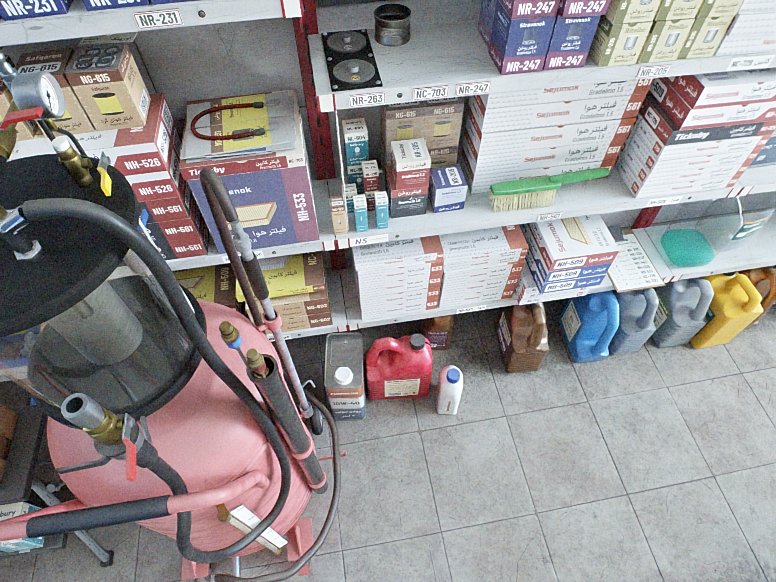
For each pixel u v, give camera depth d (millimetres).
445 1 930
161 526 838
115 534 1359
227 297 1305
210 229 1003
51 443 774
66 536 1172
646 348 1696
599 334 1603
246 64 963
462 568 1310
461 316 1775
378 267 1224
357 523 1377
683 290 1567
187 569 1221
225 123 916
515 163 1114
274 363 686
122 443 517
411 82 818
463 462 1474
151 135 830
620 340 1595
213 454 755
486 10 857
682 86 979
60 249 486
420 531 1364
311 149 1159
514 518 1382
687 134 1019
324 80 822
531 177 1160
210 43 918
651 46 828
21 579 1291
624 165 1188
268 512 1025
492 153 1075
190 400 778
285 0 668
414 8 931
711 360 1667
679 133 1013
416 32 914
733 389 1605
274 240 1065
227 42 922
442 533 1361
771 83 941
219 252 1064
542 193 1127
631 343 1610
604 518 1380
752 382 1619
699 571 1299
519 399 1590
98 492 732
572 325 1641
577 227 1286
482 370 1650
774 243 1567
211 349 656
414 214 1129
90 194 532
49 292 456
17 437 1084
